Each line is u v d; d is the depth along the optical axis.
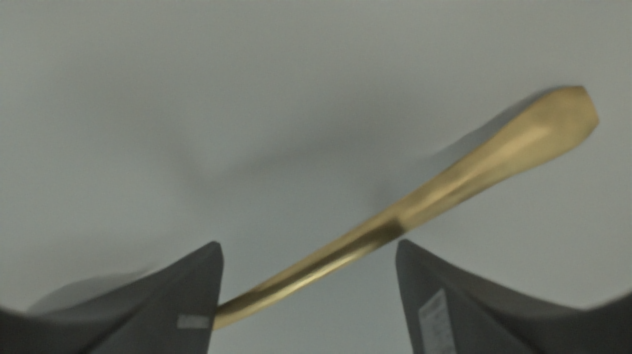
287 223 0.163
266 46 0.149
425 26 0.143
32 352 0.055
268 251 0.166
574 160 0.149
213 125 0.157
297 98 0.152
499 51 0.143
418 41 0.144
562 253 0.157
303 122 0.154
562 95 0.139
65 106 0.160
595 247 0.155
